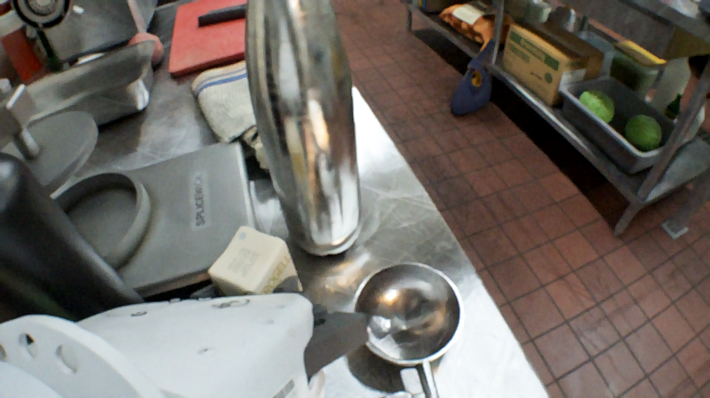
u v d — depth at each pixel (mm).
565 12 1853
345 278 317
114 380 61
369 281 274
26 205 133
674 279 1193
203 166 383
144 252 309
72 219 343
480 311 287
